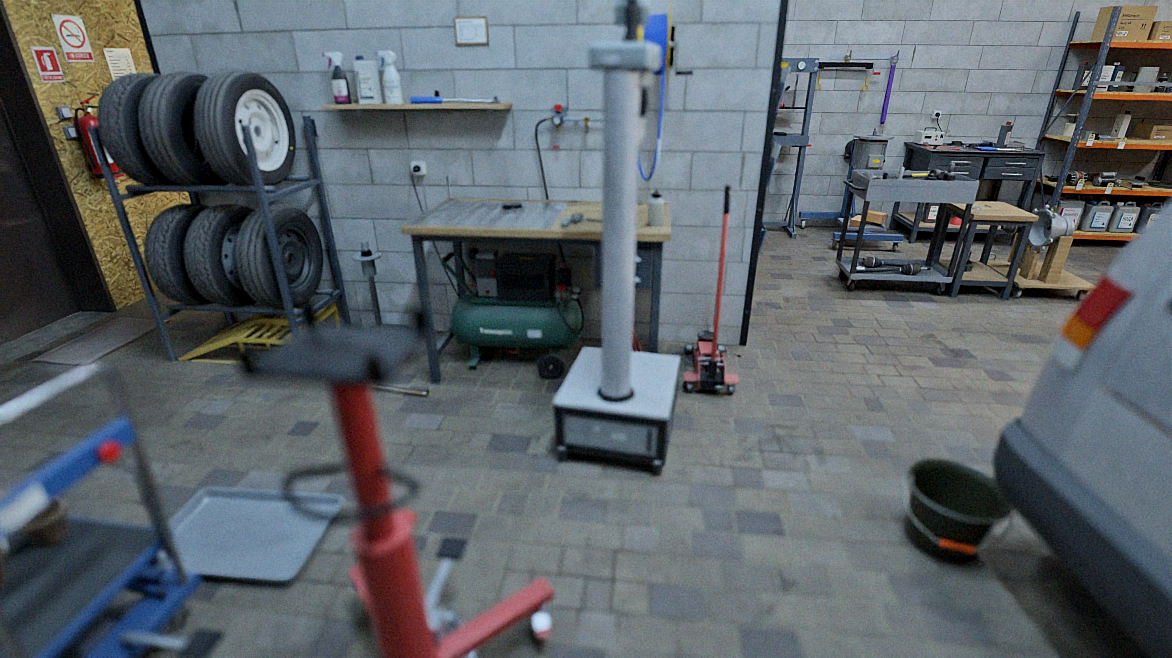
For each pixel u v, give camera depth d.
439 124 3.003
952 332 3.491
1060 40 4.881
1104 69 4.561
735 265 3.145
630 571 1.852
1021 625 1.647
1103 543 1.301
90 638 1.410
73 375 1.193
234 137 2.613
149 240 2.892
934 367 3.086
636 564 1.878
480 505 2.136
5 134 3.333
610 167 1.868
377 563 1.155
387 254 3.365
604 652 1.592
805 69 4.941
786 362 3.151
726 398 2.814
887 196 3.739
